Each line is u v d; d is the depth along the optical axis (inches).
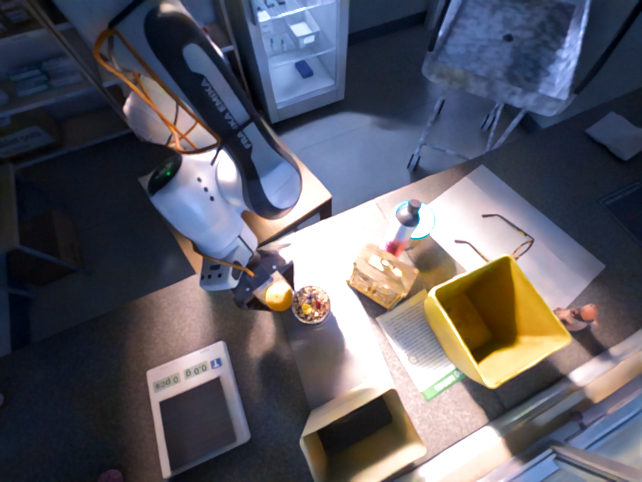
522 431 21.35
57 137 72.47
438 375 24.14
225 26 67.33
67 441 22.31
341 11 61.12
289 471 21.61
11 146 67.94
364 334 25.23
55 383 23.86
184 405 21.84
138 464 21.76
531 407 22.47
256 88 77.94
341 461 19.58
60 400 23.38
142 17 10.32
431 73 49.30
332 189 74.17
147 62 11.04
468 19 56.90
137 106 18.98
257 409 23.17
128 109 19.25
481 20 56.79
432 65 48.11
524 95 45.99
